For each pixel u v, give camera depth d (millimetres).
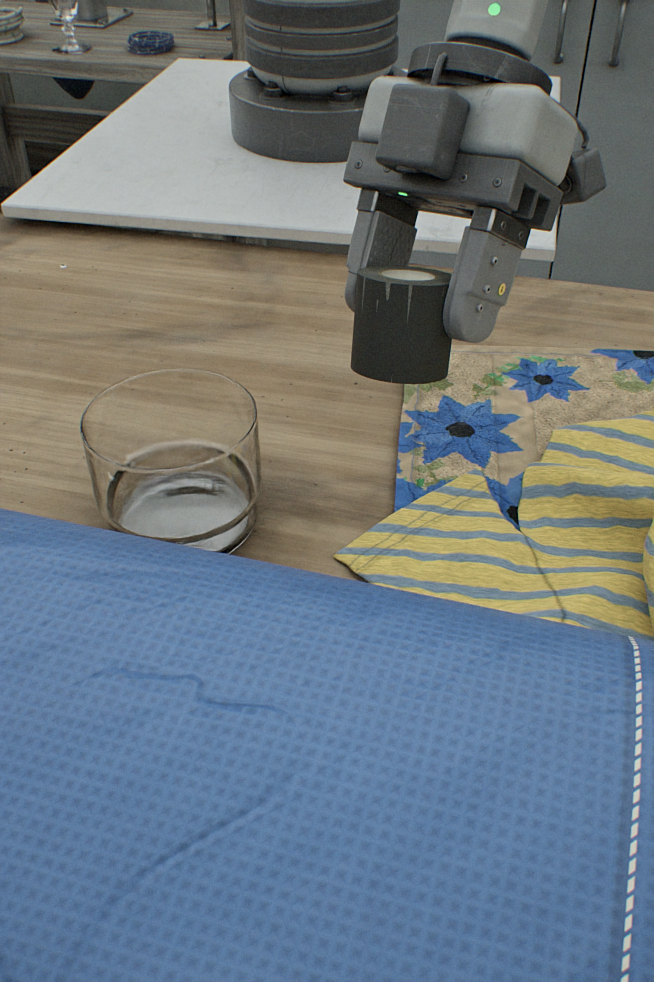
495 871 225
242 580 306
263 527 466
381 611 294
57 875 232
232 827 237
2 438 528
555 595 410
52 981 214
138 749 253
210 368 585
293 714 258
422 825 234
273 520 470
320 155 807
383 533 454
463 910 220
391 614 292
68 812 242
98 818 241
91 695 265
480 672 269
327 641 279
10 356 598
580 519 449
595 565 427
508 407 541
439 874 226
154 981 213
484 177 406
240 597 296
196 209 734
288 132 799
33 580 301
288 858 231
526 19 415
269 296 660
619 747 247
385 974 212
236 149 842
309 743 251
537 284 671
